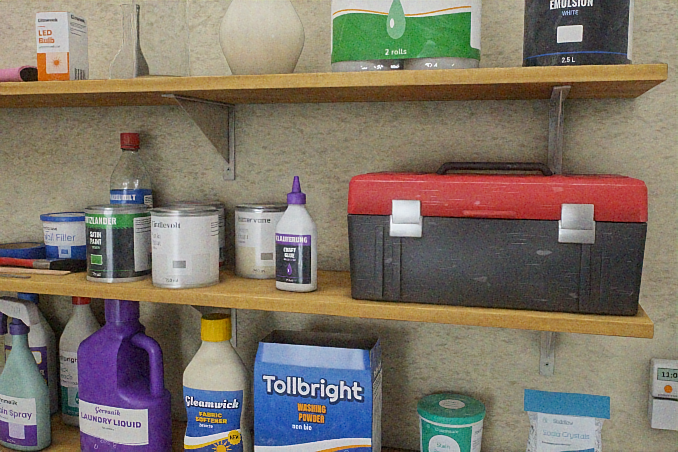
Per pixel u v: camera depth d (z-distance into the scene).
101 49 1.311
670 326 1.077
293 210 1.017
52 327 1.406
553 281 0.895
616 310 0.880
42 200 1.382
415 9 0.965
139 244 1.104
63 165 1.360
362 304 0.944
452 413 1.070
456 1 0.953
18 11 1.354
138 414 1.117
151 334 1.342
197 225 1.042
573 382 1.127
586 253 0.875
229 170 1.255
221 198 1.271
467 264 0.922
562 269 0.890
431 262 0.934
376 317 0.940
